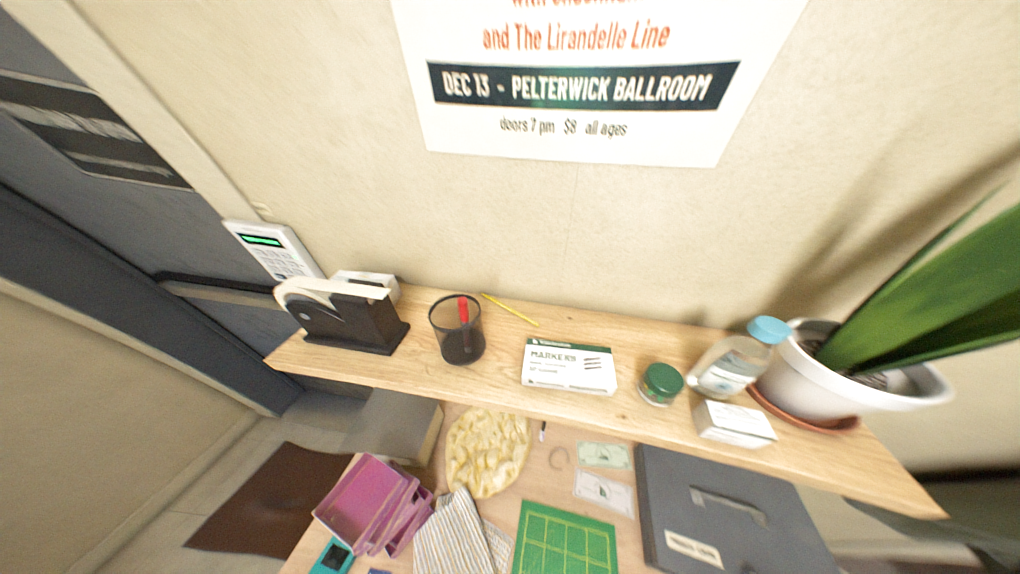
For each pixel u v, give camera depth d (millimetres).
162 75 408
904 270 299
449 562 592
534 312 537
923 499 334
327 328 446
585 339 486
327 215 514
